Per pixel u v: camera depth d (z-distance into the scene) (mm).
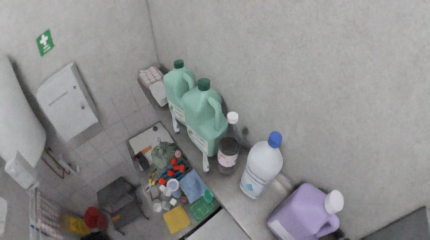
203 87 489
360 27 154
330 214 216
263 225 432
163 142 1380
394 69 111
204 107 518
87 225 1193
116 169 1502
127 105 1255
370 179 211
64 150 941
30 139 438
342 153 286
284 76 369
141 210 1555
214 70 631
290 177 496
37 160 481
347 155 273
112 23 829
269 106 460
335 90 260
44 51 527
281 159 362
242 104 573
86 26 704
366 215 219
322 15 215
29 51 415
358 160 244
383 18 95
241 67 492
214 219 923
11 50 265
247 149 645
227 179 566
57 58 637
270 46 364
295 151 434
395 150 135
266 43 370
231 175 577
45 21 435
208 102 517
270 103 452
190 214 942
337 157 303
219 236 840
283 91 391
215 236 841
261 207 478
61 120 736
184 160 1253
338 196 217
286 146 461
